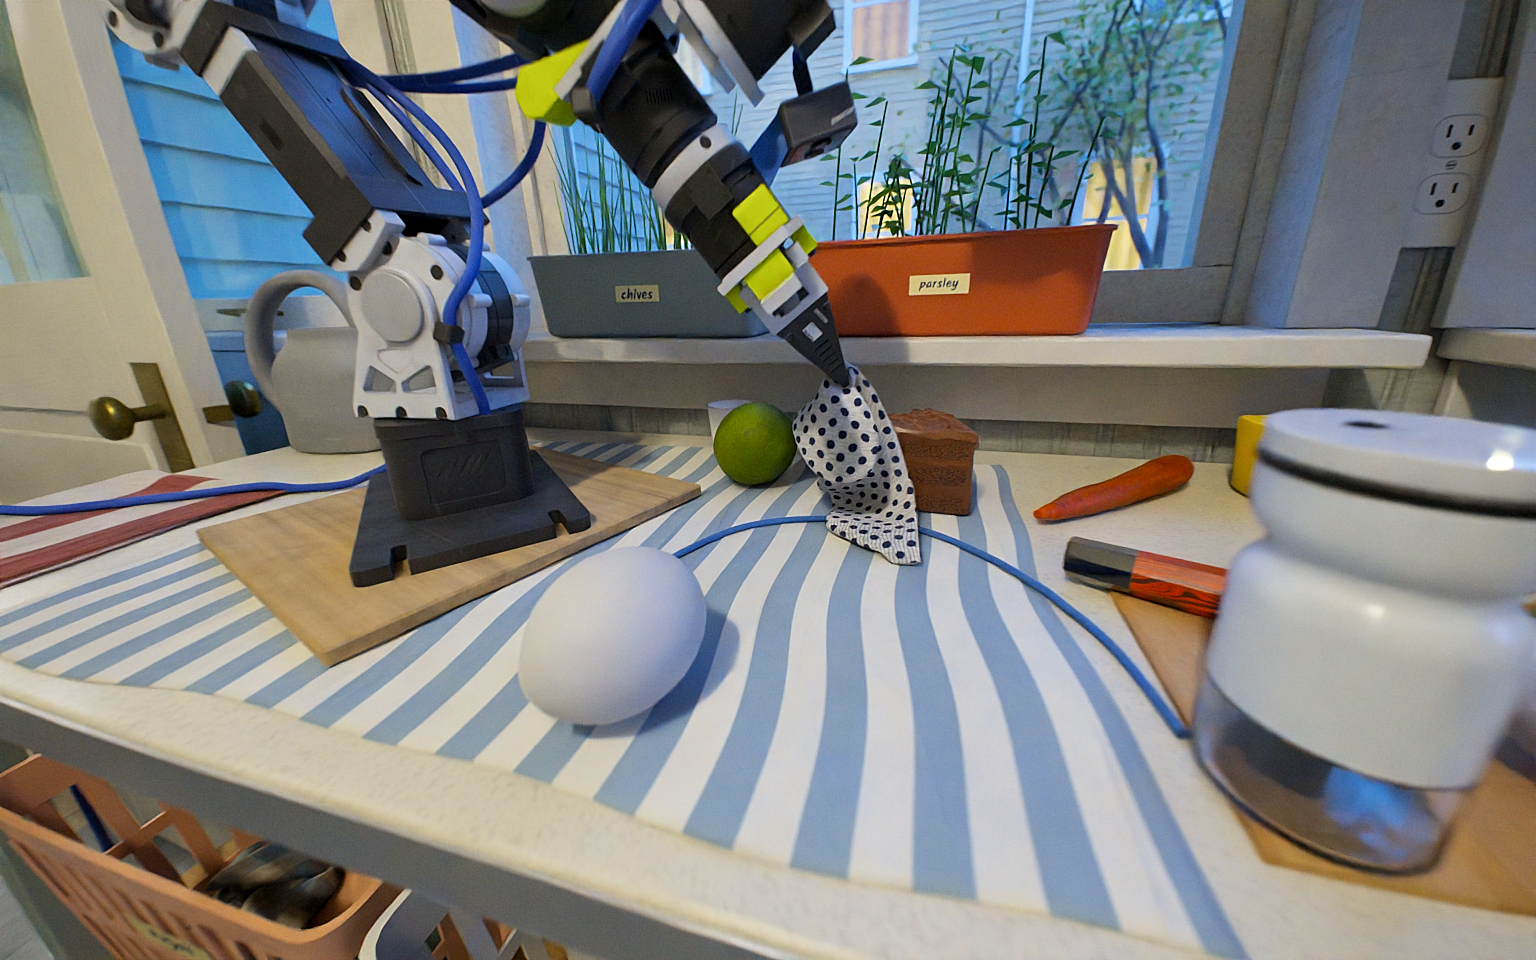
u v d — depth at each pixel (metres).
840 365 0.332
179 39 0.306
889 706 0.210
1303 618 0.142
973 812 0.167
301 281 0.580
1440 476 0.117
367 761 0.194
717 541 0.355
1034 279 0.434
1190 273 0.512
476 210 0.345
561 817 0.171
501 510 0.364
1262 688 0.153
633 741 0.196
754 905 0.145
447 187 0.623
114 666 0.249
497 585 0.300
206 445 0.657
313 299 0.834
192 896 0.324
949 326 0.465
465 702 0.219
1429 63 0.375
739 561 0.327
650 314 0.541
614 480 0.449
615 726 0.204
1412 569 0.124
